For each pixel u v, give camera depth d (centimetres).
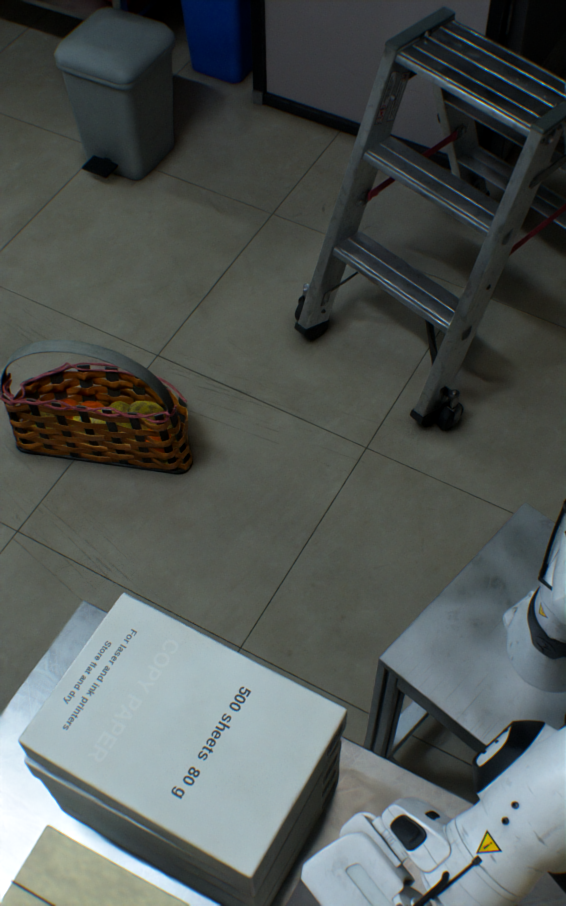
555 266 297.3
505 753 93.3
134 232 305.7
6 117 335.8
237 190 315.1
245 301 290.5
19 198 314.4
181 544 248.8
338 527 251.0
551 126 213.2
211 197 313.6
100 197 314.1
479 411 269.4
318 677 230.3
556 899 133.0
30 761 121.8
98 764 116.2
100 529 251.2
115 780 115.1
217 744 117.4
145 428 257.7
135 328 285.5
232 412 269.8
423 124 313.8
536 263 298.0
